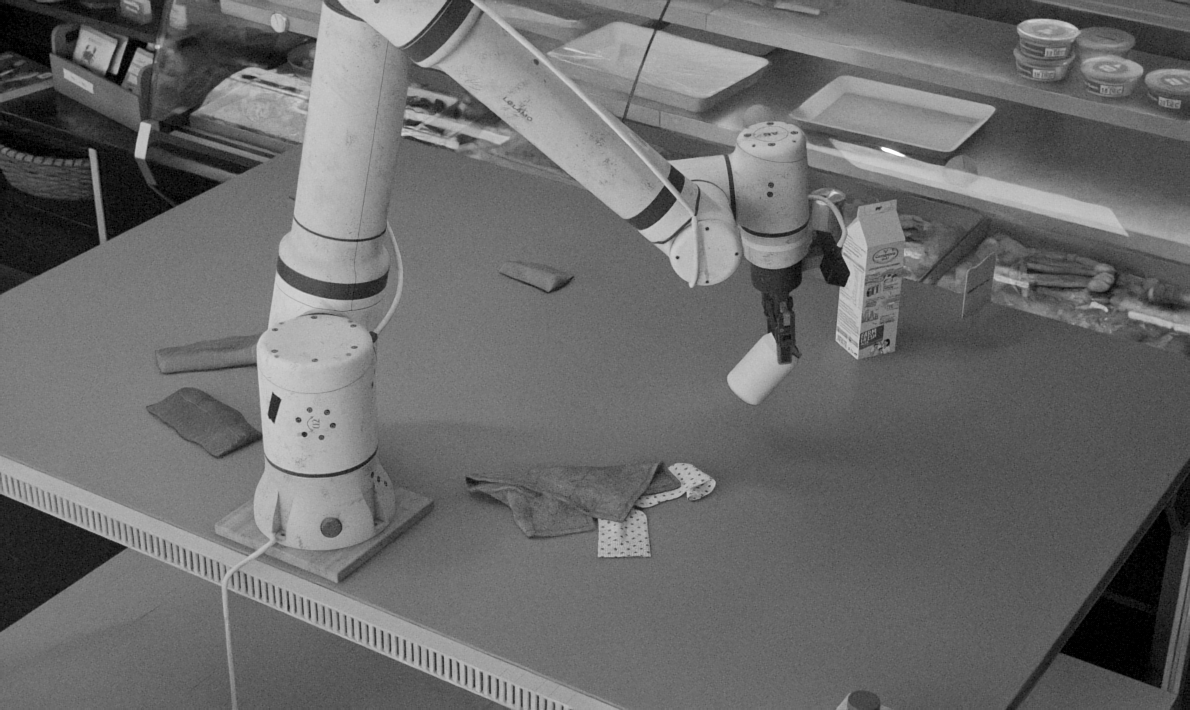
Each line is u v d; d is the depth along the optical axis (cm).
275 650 370.9
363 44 269.4
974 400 326.3
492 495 298.0
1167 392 329.7
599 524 293.1
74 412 318.2
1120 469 309.0
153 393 323.7
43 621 377.5
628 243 374.0
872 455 311.2
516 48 260.4
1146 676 405.9
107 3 501.2
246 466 305.4
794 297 356.4
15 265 548.4
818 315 350.7
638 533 291.2
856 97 434.2
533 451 310.5
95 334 340.3
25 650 369.9
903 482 304.7
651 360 335.8
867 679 263.4
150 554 292.6
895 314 336.3
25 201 526.3
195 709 356.1
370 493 286.1
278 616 379.9
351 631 275.6
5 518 446.4
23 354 334.0
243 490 299.7
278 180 395.5
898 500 300.4
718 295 356.6
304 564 281.7
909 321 349.4
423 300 353.0
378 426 316.1
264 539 285.7
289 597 279.7
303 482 280.4
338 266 284.8
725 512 296.7
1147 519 298.6
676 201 271.4
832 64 452.2
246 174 397.7
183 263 363.7
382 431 314.8
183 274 360.0
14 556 433.9
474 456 308.9
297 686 362.0
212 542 288.4
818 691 261.1
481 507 296.8
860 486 303.5
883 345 338.3
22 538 439.8
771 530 292.9
